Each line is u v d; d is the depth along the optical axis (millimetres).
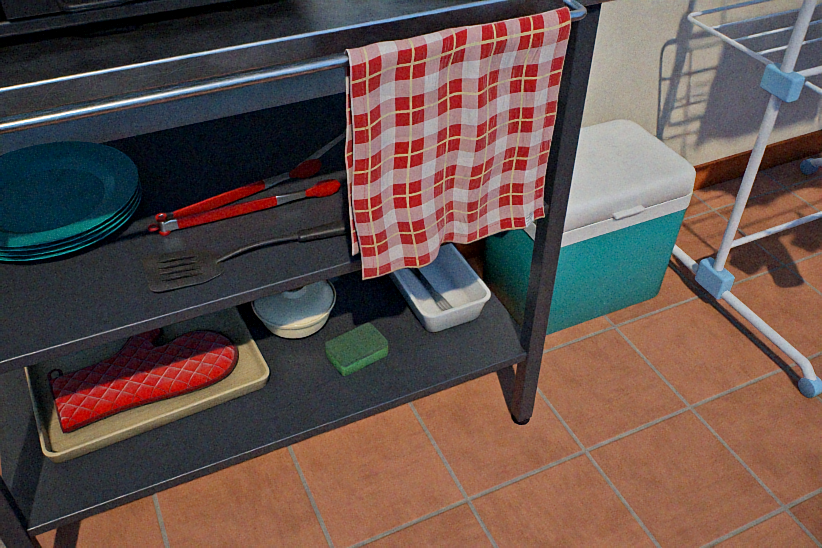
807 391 1560
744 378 1606
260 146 1287
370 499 1382
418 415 1525
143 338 1353
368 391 1309
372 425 1506
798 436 1495
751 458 1456
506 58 885
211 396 1259
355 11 860
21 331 959
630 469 1435
